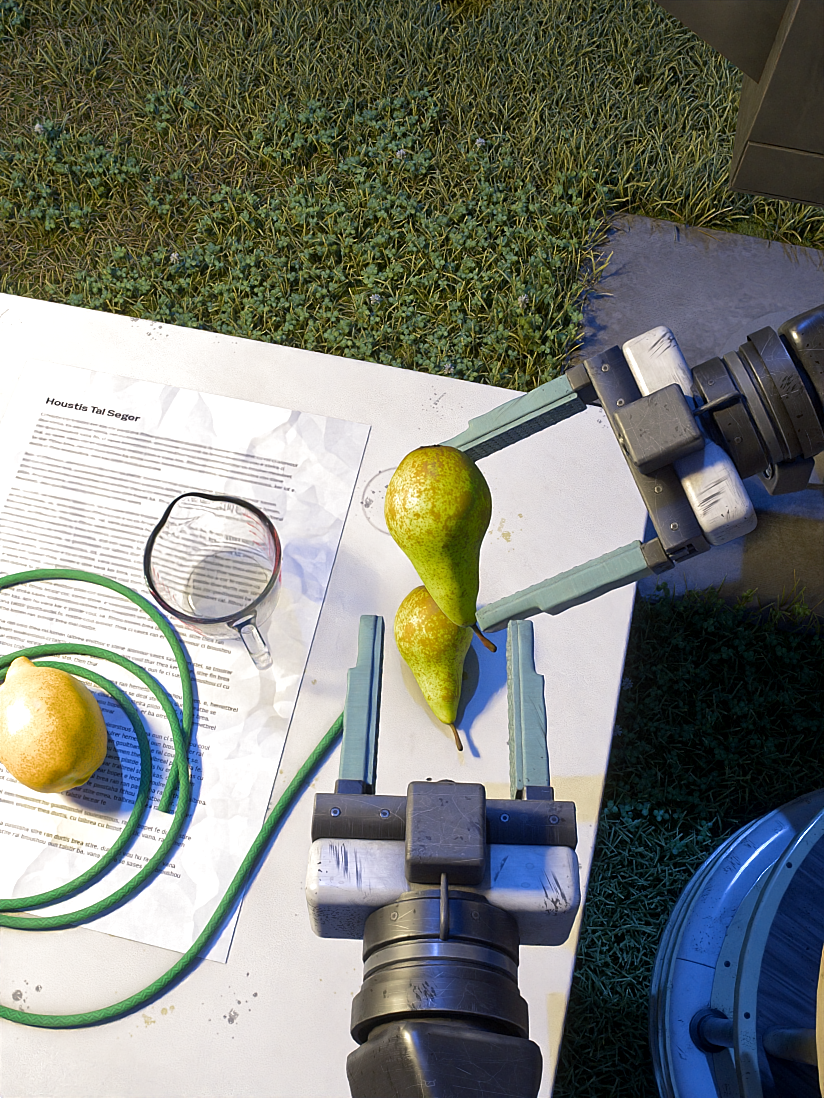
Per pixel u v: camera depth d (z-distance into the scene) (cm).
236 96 191.9
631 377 55.7
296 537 83.9
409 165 184.6
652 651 157.3
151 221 185.7
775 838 127.8
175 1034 70.7
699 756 151.5
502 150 187.2
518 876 43.5
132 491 85.5
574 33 196.9
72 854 75.0
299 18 200.5
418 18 201.4
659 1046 126.2
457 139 193.1
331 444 86.9
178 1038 70.6
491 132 189.1
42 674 73.8
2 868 74.6
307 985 71.9
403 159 189.2
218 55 197.9
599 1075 136.2
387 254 183.6
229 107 192.3
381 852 44.1
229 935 73.0
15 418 88.0
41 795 76.5
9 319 91.7
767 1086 95.9
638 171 187.6
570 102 193.6
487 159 186.6
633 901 143.3
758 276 180.9
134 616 81.6
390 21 199.0
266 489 85.5
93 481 85.8
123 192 183.5
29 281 182.0
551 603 56.4
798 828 128.2
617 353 56.2
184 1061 70.1
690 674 152.5
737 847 129.3
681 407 52.3
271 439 87.1
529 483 85.7
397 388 88.9
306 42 199.9
